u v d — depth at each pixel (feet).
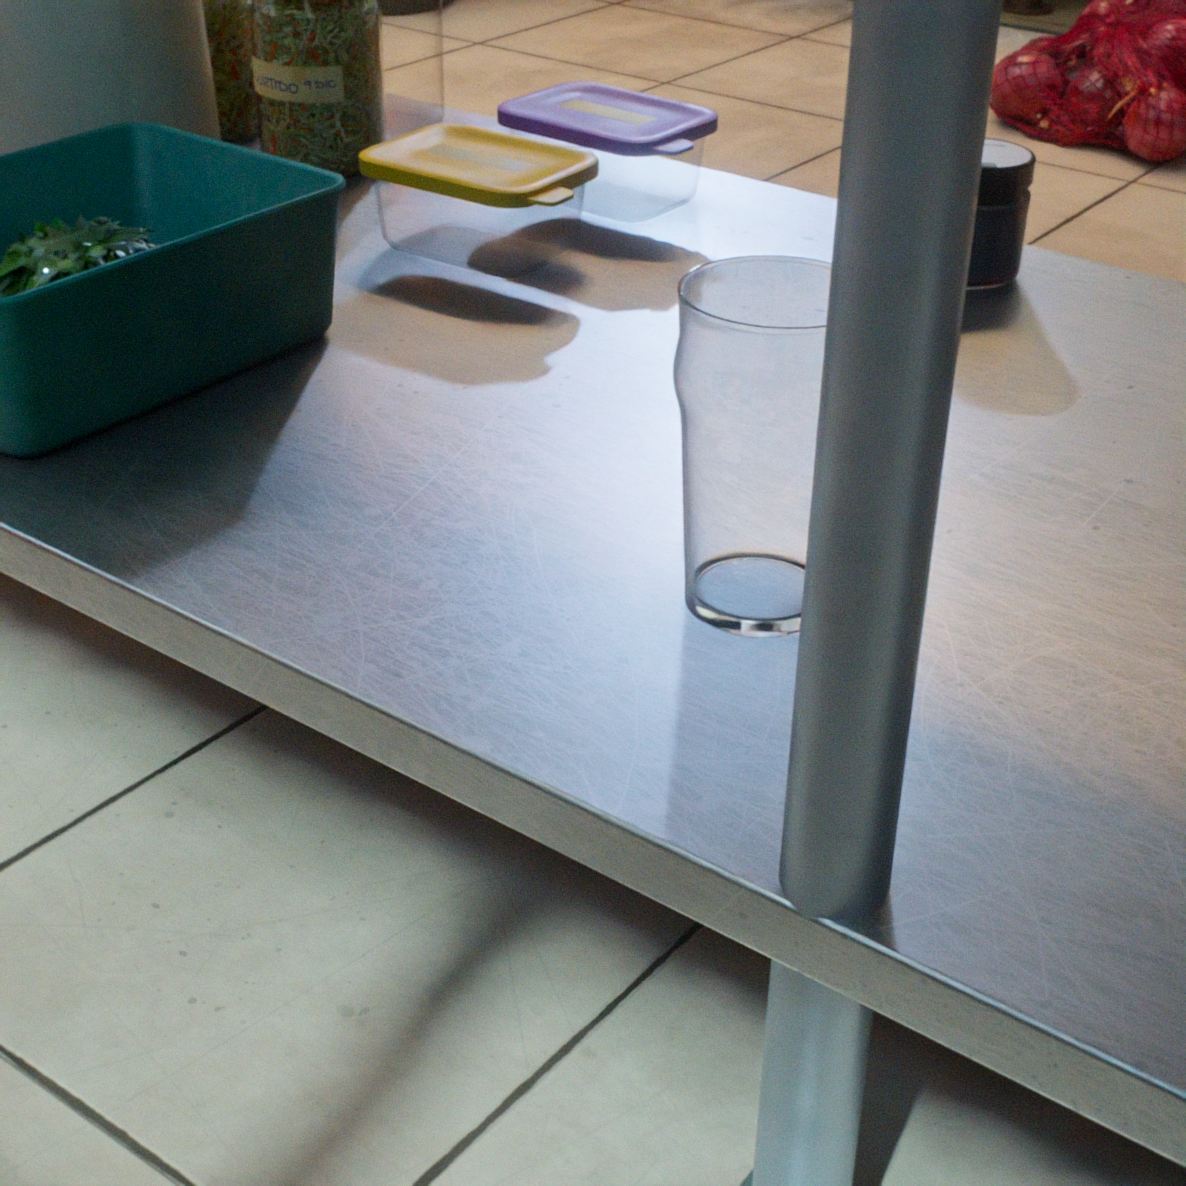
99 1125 2.721
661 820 2.219
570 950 3.070
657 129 4.054
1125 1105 1.893
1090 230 6.289
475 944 3.079
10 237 3.517
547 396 3.297
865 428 1.751
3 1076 2.803
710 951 3.072
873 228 1.652
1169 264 6.006
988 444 3.148
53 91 3.761
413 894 3.189
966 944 2.031
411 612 2.635
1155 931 2.055
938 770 2.316
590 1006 2.954
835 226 1.710
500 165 3.803
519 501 2.940
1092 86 7.047
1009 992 1.965
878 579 1.831
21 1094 2.772
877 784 1.969
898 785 2.002
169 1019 2.915
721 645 2.569
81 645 3.880
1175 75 6.977
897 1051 2.876
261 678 2.566
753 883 2.119
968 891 2.111
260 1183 2.630
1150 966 2.004
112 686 3.745
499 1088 2.796
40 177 3.537
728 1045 2.882
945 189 1.625
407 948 3.068
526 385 3.338
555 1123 2.736
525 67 8.081
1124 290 3.800
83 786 3.448
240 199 3.573
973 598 2.692
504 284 3.781
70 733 3.598
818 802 1.991
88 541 2.805
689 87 7.829
